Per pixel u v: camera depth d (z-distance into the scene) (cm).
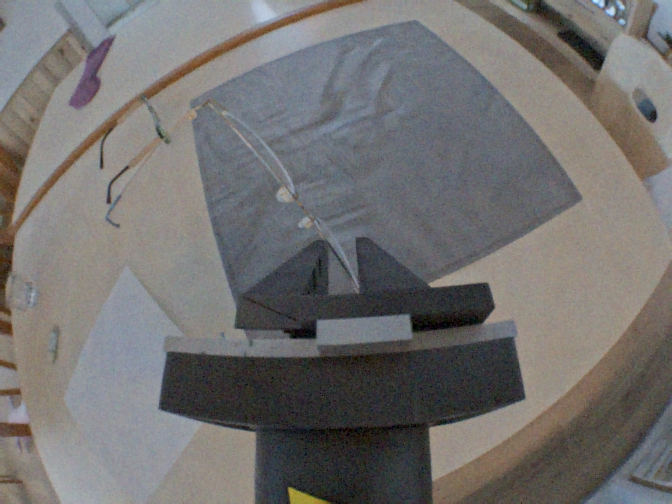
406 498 5.5
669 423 40.8
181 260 32.5
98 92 52.8
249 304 8.3
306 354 7.3
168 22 58.6
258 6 49.5
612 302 22.3
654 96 27.8
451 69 35.6
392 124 33.6
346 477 5.6
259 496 6.1
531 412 21.1
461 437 21.9
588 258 24.5
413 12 42.2
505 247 26.9
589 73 115.7
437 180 30.3
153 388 28.0
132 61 53.7
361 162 32.5
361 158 32.7
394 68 37.0
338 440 6.2
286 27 45.5
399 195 30.5
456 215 28.8
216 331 29.1
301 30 44.2
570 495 57.5
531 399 21.6
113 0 283.4
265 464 6.5
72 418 27.9
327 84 37.6
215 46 45.6
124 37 65.6
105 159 42.8
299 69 39.8
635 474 37.7
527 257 26.1
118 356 29.9
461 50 36.9
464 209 28.8
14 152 110.7
